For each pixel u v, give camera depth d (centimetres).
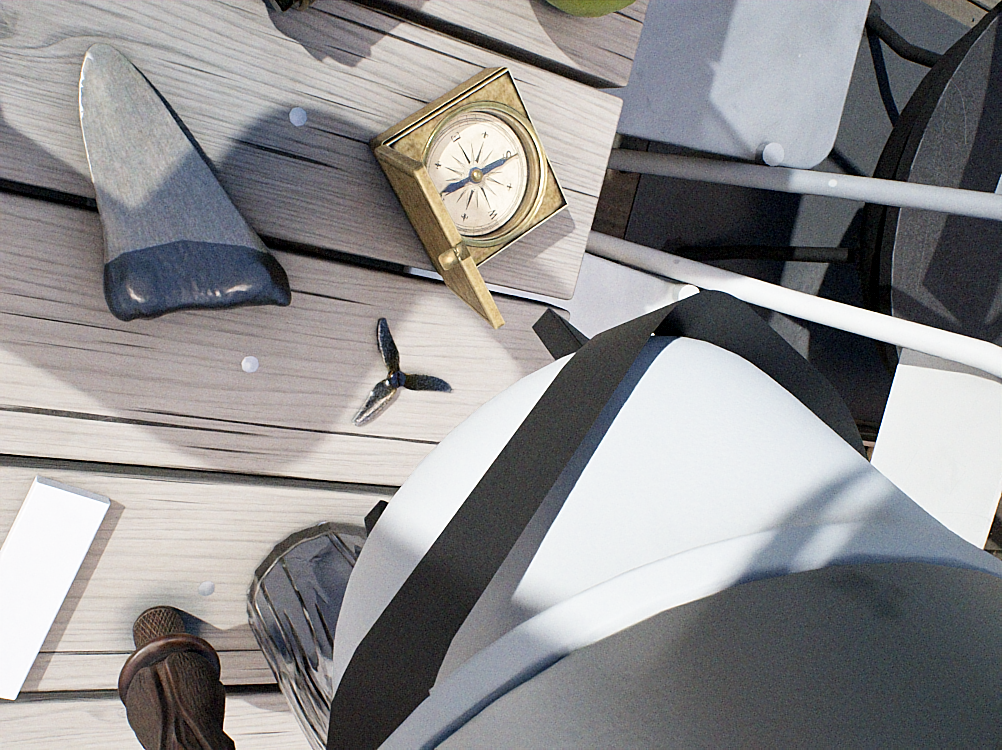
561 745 5.4
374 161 42.3
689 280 85.7
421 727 6.2
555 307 49.3
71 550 40.1
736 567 6.2
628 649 5.8
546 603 8.0
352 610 10.8
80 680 42.8
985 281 106.3
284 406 43.6
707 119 84.3
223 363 41.7
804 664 5.4
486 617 8.4
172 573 43.4
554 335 13.3
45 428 39.0
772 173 85.6
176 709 35.7
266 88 39.3
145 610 43.1
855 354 167.5
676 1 79.4
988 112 100.8
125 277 36.5
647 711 5.4
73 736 43.4
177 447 41.8
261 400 43.0
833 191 83.1
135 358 39.9
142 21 36.5
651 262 87.2
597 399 8.7
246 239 38.8
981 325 108.3
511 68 44.1
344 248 42.8
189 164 37.4
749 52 84.3
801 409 9.8
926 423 78.1
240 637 45.9
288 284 40.1
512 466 8.7
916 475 78.6
